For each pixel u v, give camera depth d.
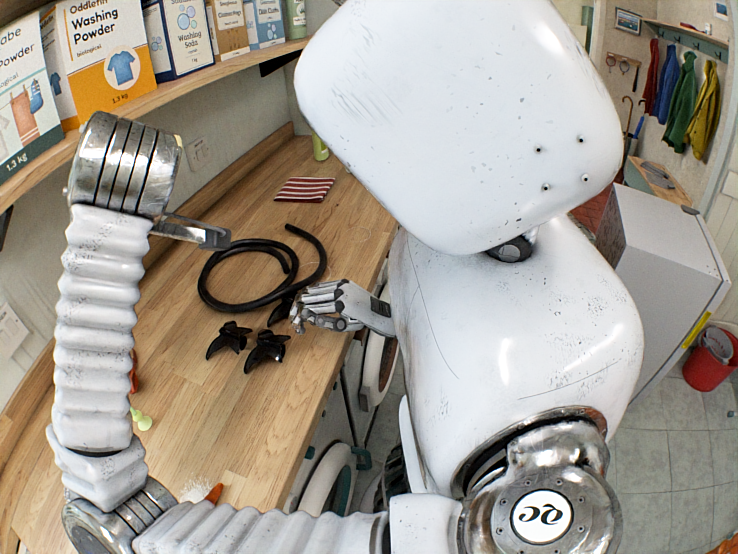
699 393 1.322
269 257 0.864
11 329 0.464
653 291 0.961
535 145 0.109
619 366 0.190
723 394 1.268
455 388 0.206
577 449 0.173
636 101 2.694
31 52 0.265
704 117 1.528
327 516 0.203
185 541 0.169
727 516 0.744
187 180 0.975
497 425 0.193
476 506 0.166
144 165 0.180
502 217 0.134
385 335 0.596
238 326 0.701
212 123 1.022
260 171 1.249
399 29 0.098
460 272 0.237
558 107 0.099
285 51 0.819
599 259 0.227
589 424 0.192
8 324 0.456
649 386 1.187
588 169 0.110
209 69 0.628
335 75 0.116
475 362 0.199
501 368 0.192
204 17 0.600
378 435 1.416
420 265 0.270
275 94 1.330
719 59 1.222
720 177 0.996
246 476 0.473
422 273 0.264
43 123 0.339
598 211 2.628
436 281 0.246
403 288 0.303
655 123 2.482
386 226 0.936
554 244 0.239
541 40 0.089
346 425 0.958
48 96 0.331
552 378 0.186
